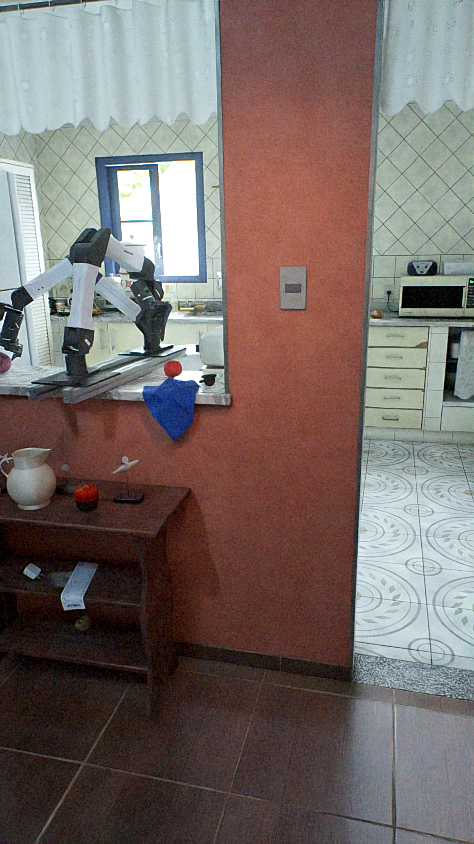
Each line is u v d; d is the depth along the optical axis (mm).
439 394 4236
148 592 1807
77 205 5087
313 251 1659
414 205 4466
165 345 2372
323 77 1532
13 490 1765
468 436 4302
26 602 2281
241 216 1679
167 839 1517
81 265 1823
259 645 2083
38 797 1639
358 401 1751
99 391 1861
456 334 4517
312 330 1723
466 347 4149
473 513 3252
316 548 1922
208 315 4915
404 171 4419
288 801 1611
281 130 1591
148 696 1885
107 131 4850
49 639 2044
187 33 1655
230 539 1988
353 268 1647
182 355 2395
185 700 1968
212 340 2148
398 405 4328
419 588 2567
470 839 1506
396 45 1545
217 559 2023
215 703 1952
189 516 2001
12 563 2060
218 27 1554
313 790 1642
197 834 1528
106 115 1769
